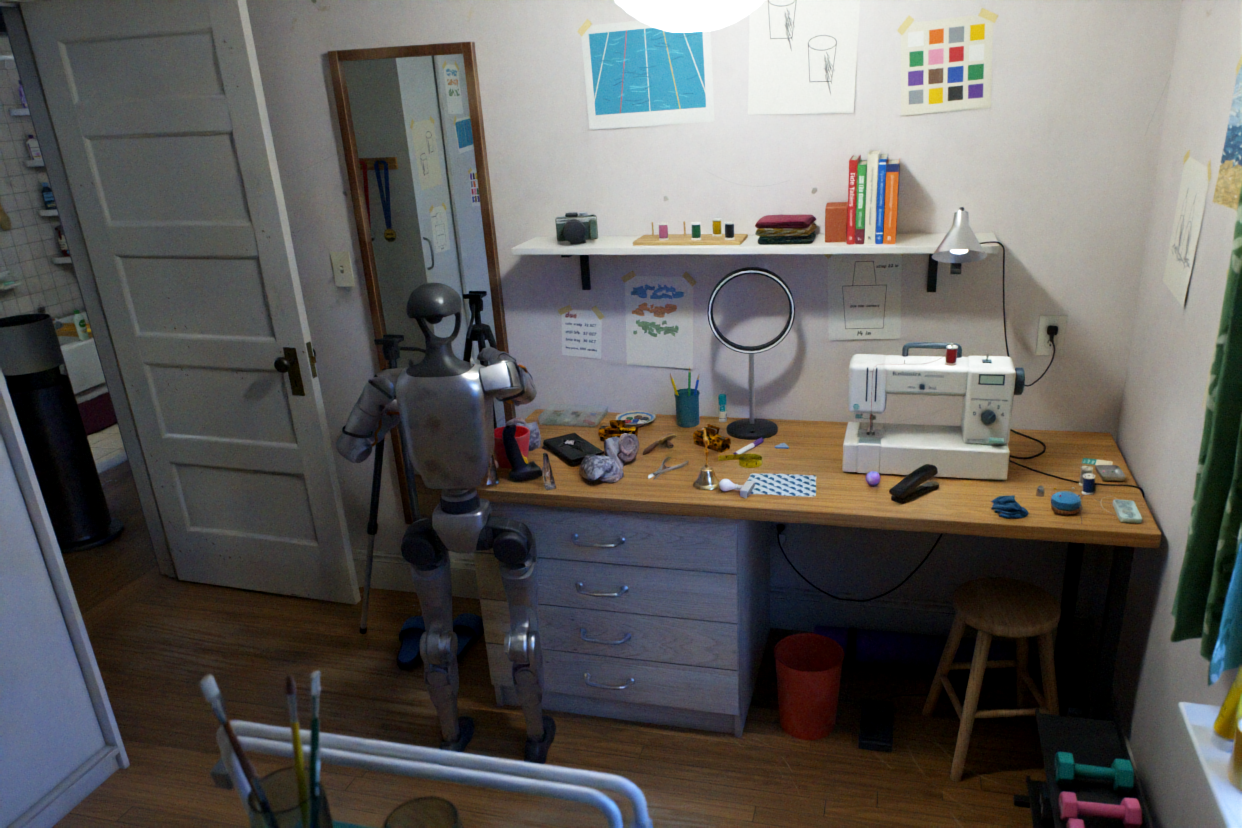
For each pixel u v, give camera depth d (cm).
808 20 243.9
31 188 629.9
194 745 272.7
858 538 295.8
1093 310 252.6
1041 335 257.9
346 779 256.0
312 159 295.3
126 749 272.6
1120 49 228.7
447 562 245.6
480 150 277.1
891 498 228.0
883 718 260.6
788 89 251.3
